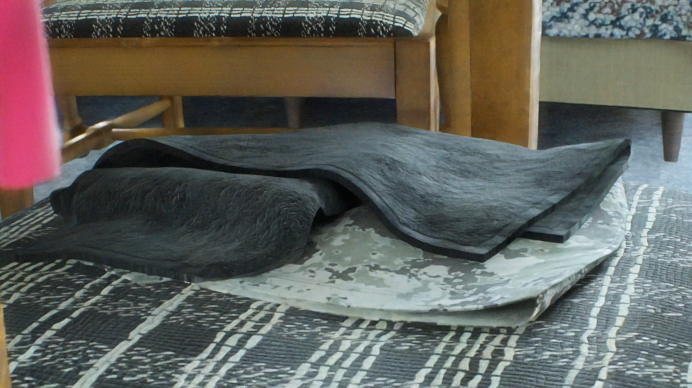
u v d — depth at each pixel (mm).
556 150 653
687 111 2366
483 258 534
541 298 470
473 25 821
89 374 438
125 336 466
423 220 567
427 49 1321
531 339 462
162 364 444
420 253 546
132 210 567
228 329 473
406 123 1355
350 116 2855
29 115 102
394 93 1349
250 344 460
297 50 1348
